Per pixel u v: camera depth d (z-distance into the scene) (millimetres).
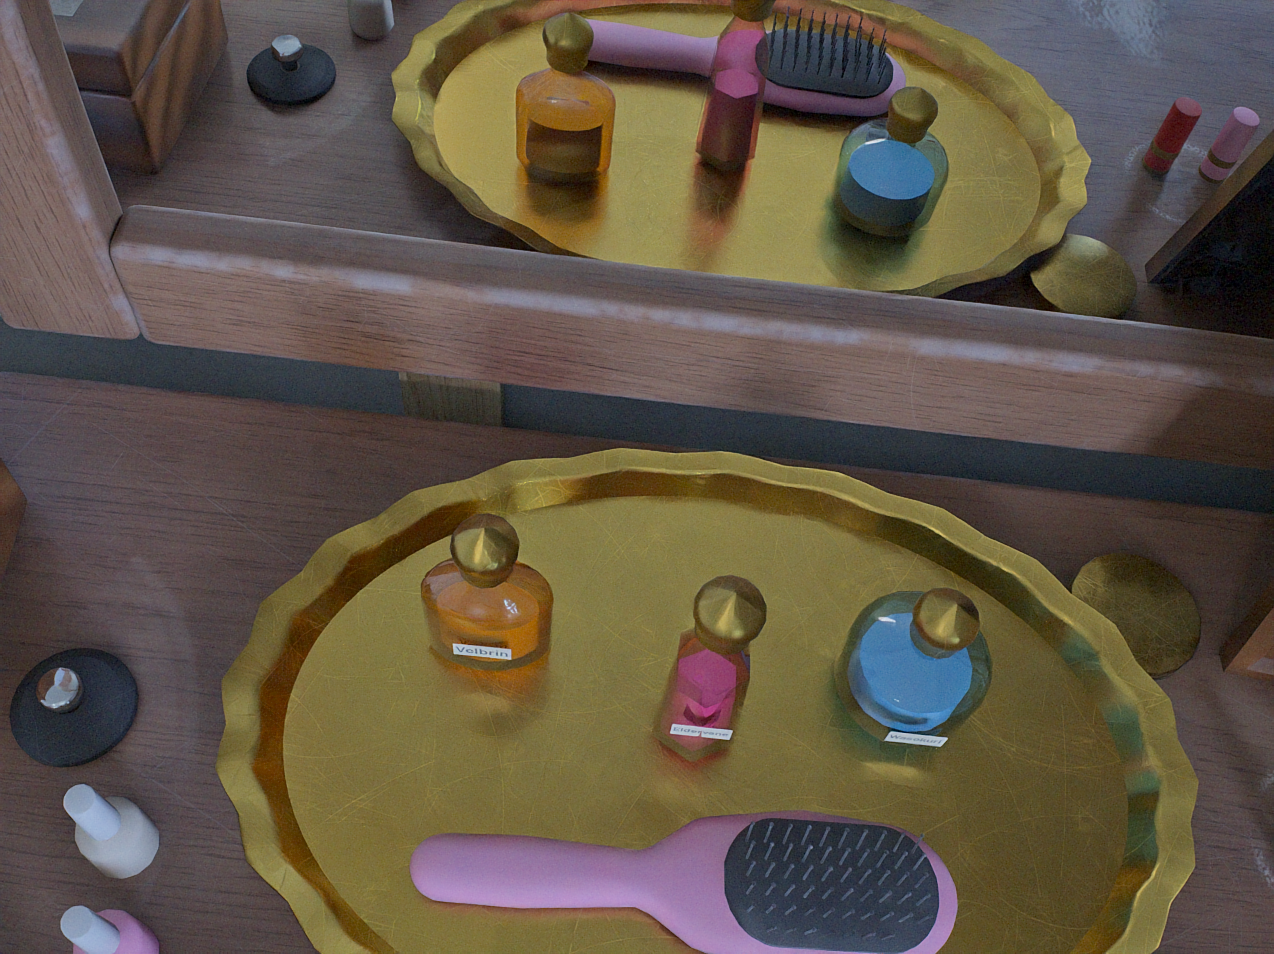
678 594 592
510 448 633
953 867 534
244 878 509
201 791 526
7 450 606
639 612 585
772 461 644
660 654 574
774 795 543
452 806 528
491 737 546
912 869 511
